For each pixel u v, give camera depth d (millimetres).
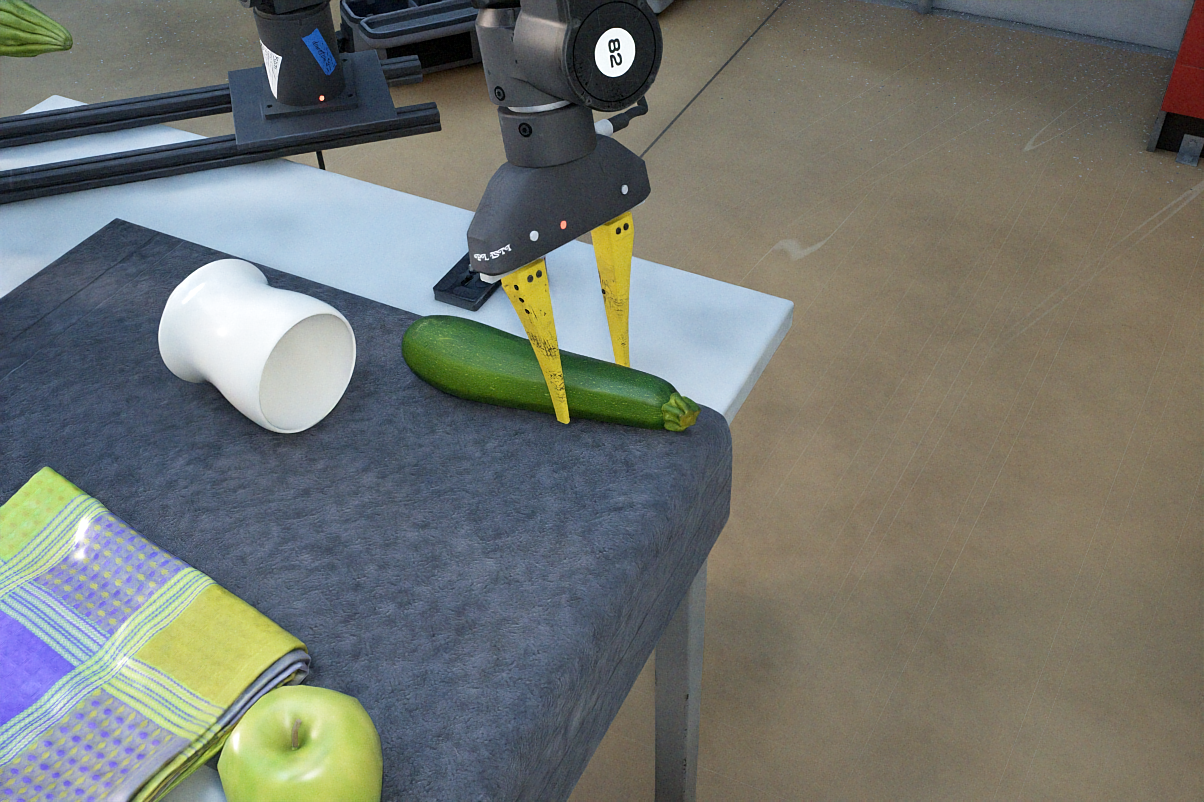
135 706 608
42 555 691
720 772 1409
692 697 1156
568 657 645
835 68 2698
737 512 1712
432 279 903
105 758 586
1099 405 1863
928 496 1728
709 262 2161
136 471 753
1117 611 1571
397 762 598
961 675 1502
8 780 579
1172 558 1635
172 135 1070
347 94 1055
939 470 1766
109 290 894
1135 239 2188
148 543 688
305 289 890
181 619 650
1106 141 2444
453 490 735
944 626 1558
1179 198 2285
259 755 526
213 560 698
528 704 621
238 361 721
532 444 764
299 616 666
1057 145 2436
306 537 709
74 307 879
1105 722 1449
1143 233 2202
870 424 1841
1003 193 2309
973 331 2002
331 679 635
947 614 1573
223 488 740
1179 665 1507
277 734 539
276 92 1041
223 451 765
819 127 2507
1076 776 1397
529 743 615
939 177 2355
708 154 2435
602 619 669
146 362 831
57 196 999
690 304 875
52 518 702
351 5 2650
